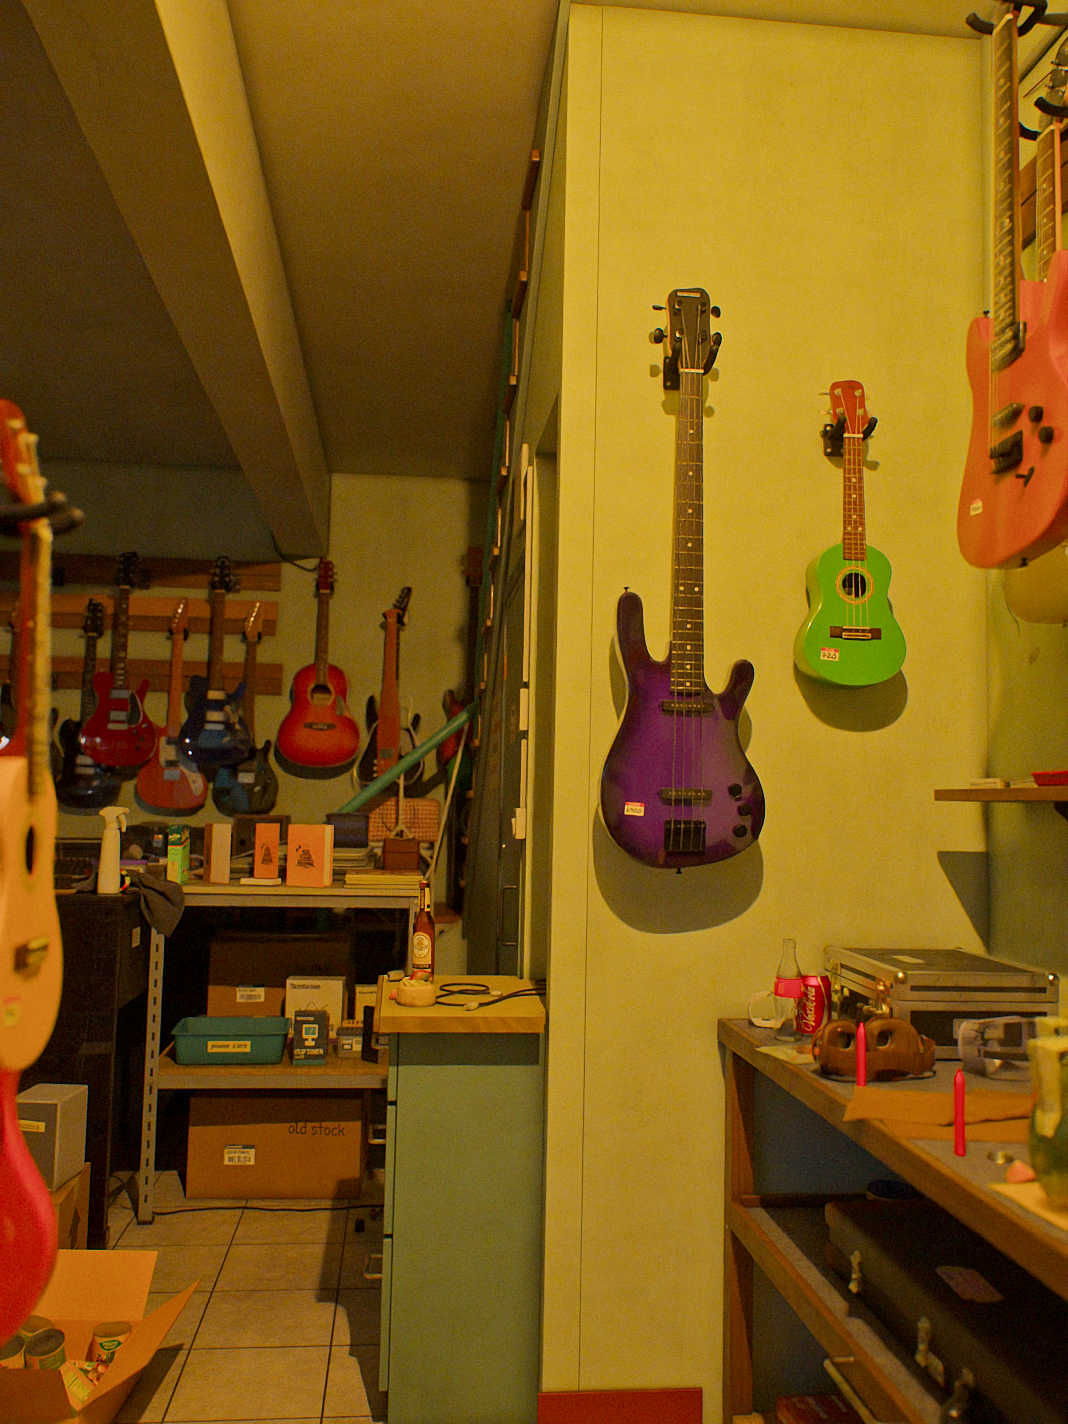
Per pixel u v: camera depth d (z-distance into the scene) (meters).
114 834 3.220
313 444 4.920
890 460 2.398
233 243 2.613
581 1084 2.237
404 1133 2.262
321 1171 3.545
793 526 2.366
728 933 2.289
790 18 2.436
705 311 2.262
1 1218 1.208
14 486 1.071
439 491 5.922
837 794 2.333
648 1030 2.258
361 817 4.201
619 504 2.332
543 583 2.793
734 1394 2.138
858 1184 2.278
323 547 5.682
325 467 5.657
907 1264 1.636
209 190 2.346
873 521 2.384
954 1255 1.673
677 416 2.358
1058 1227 1.150
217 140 2.367
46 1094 2.829
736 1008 2.279
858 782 2.339
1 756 1.069
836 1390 2.243
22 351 4.358
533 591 2.789
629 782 2.155
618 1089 2.244
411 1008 2.297
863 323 2.414
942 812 2.352
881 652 2.251
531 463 2.880
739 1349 2.145
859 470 2.283
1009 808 2.279
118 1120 3.827
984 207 2.451
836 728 2.343
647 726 2.168
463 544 5.914
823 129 2.438
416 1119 2.267
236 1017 3.639
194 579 5.742
